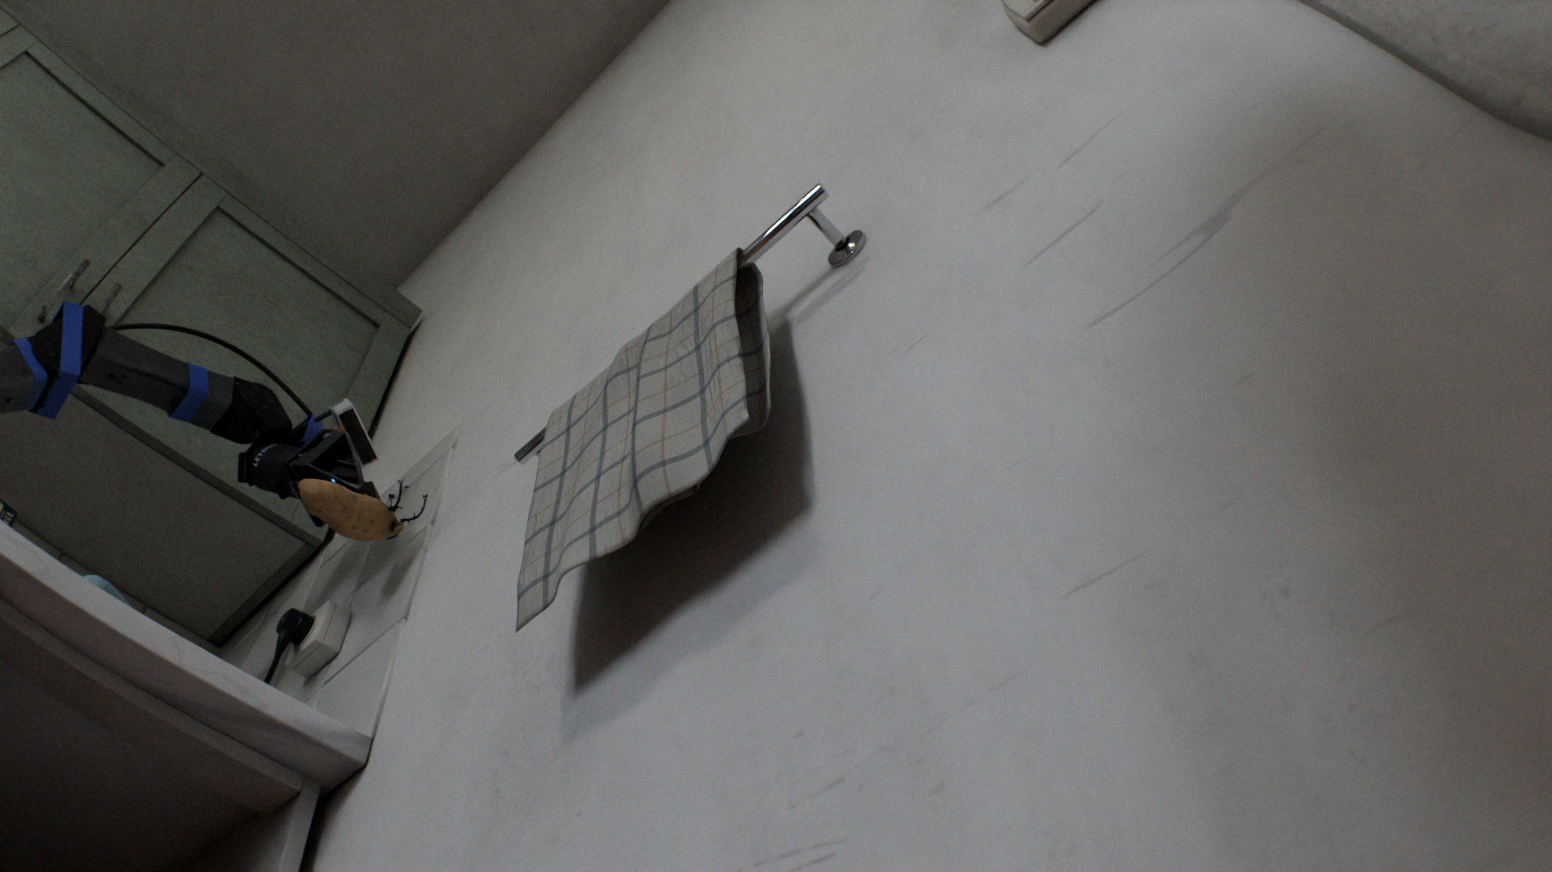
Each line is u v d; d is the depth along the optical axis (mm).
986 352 600
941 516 541
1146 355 503
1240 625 380
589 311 1231
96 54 2098
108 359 1100
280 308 1702
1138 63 668
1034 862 383
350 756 883
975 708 449
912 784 449
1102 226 592
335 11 2105
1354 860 289
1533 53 389
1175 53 643
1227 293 488
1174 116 604
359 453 1259
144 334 1421
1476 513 324
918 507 559
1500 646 288
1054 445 512
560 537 728
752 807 513
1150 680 395
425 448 1396
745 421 610
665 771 582
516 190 2111
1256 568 389
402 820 781
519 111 2256
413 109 2240
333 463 1155
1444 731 289
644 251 1215
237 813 927
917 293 697
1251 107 555
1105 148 638
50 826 951
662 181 1342
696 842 527
